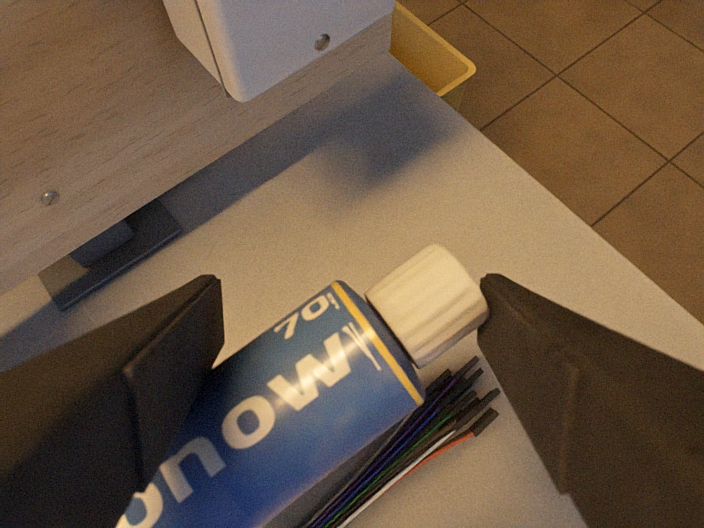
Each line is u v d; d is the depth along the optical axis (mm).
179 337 89
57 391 61
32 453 51
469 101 1297
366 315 97
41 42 159
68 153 193
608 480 61
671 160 1209
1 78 159
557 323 83
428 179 288
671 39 1356
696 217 1144
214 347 112
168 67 194
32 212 202
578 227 273
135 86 191
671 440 51
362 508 216
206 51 164
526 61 1343
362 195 285
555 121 1263
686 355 244
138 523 95
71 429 57
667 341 247
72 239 226
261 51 159
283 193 288
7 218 197
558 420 73
